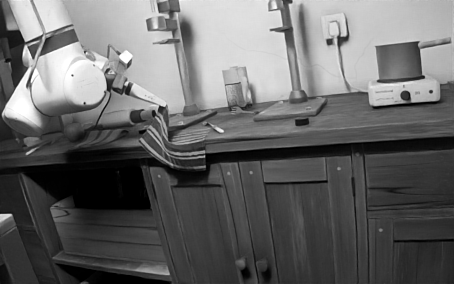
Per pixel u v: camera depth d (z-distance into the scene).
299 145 0.724
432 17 1.042
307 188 0.780
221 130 0.835
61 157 1.006
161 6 1.077
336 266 0.802
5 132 1.656
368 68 1.174
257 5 1.249
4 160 1.133
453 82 0.915
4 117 0.675
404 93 0.758
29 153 1.104
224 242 0.910
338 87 1.233
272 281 0.883
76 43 0.621
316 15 1.184
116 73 0.816
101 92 0.662
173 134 0.939
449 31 1.034
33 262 1.301
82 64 0.621
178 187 0.911
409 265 0.740
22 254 0.371
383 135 0.654
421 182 0.674
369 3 1.106
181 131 0.975
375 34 1.130
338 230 0.774
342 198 0.749
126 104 1.598
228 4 1.287
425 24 1.058
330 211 0.769
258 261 0.846
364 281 0.786
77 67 0.611
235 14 1.289
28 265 0.377
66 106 0.632
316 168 0.751
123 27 1.484
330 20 1.131
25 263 0.373
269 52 1.287
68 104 0.623
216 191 0.871
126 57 0.795
